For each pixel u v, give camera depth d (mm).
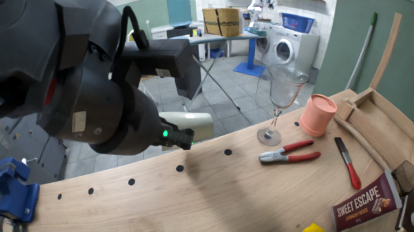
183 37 1284
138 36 112
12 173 164
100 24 82
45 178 479
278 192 262
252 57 2482
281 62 2341
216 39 1153
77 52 60
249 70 2618
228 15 1043
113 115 98
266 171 301
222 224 228
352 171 247
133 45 132
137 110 116
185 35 1348
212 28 1223
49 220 188
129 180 297
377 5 371
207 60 3128
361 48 623
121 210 244
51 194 241
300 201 239
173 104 1963
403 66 363
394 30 232
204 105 1906
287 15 1871
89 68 79
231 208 249
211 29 1248
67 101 62
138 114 118
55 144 1115
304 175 280
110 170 315
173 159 340
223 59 3135
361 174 245
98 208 240
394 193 79
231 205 254
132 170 318
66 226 191
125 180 297
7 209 114
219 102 1938
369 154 280
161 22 2698
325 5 1525
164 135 169
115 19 97
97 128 88
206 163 329
